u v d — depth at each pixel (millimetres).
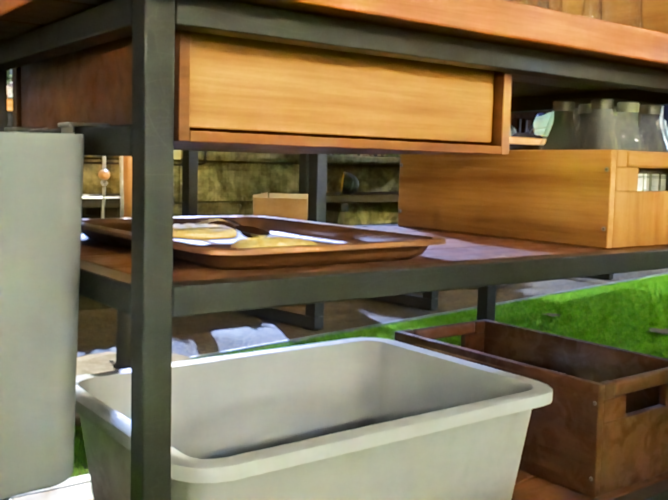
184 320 3124
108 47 772
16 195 651
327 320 3193
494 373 1102
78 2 683
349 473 861
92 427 965
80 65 832
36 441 685
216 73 690
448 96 853
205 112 687
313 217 2958
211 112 690
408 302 3545
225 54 694
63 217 676
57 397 691
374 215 4941
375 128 798
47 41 788
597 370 1301
